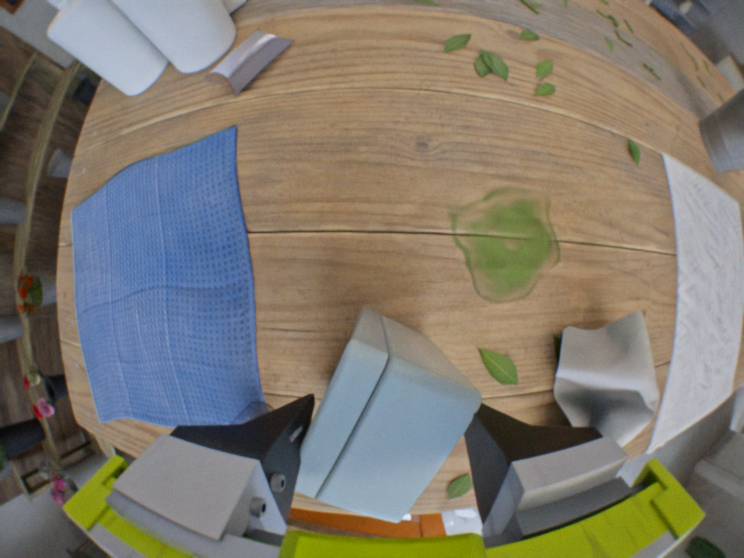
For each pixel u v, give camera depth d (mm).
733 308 196
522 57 218
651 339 208
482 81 219
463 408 94
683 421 199
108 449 906
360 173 222
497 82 219
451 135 220
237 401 221
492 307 217
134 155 231
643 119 211
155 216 227
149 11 117
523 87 218
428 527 262
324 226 222
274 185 224
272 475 67
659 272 209
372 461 94
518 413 214
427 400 94
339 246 221
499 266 216
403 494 94
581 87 215
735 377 191
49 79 618
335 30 225
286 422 89
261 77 227
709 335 200
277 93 227
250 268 220
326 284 221
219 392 222
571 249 214
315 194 223
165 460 53
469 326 217
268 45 206
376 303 220
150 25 134
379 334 130
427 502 215
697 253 204
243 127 226
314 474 95
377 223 221
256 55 206
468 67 220
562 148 216
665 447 1026
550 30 217
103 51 136
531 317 215
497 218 217
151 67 208
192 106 229
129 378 226
